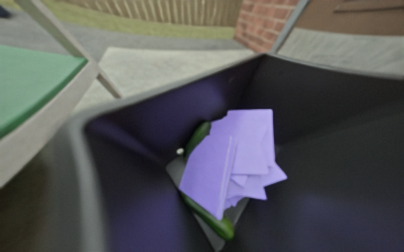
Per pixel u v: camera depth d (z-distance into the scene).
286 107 0.367
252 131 0.296
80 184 0.078
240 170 0.257
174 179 0.359
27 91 0.253
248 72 0.338
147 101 0.154
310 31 0.887
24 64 0.311
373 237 0.132
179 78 0.816
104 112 0.127
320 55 0.850
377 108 0.256
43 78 0.286
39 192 0.326
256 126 0.307
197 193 0.270
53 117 0.253
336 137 0.284
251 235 0.233
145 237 0.090
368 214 0.145
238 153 0.282
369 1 0.696
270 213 0.237
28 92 0.251
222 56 1.216
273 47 1.142
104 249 0.063
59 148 0.094
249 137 0.291
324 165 0.236
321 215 0.170
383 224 0.135
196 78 0.196
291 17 0.979
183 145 0.377
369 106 0.261
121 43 1.145
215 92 0.276
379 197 0.152
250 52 1.380
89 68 0.383
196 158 0.336
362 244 0.133
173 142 0.304
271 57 0.327
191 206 0.290
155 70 0.863
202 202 0.249
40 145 0.226
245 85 0.402
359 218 0.147
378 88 0.244
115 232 0.071
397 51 0.645
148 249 0.086
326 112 0.305
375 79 0.241
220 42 1.581
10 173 0.195
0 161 0.191
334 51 0.794
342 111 0.287
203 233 0.275
